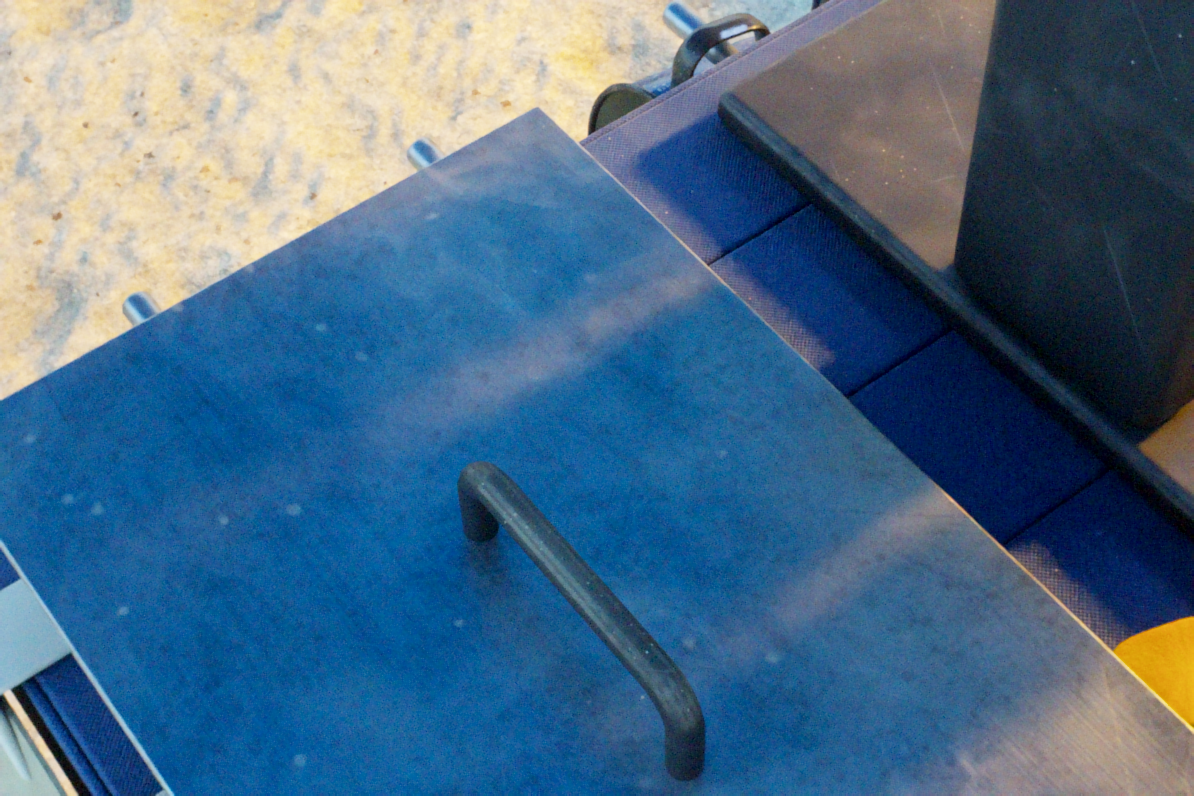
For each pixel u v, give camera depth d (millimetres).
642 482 565
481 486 526
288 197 2002
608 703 524
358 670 532
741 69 762
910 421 660
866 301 691
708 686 526
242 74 2110
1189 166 544
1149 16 527
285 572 551
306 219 1984
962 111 722
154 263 1956
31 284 1945
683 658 531
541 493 564
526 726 520
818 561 548
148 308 797
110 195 2012
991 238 641
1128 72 545
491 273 614
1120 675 523
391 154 2033
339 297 610
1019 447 652
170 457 576
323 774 514
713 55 878
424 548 554
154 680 532
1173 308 584
